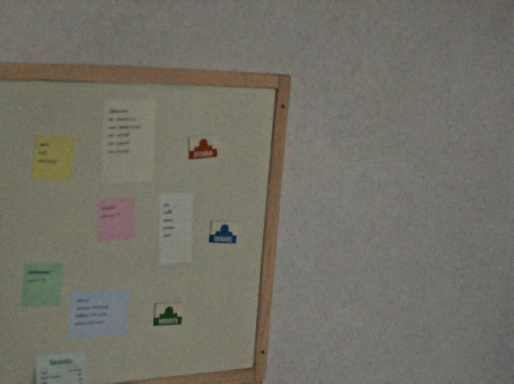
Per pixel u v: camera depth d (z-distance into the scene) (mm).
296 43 2281
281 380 2456
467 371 2797
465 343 2770
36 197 2004
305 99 2326
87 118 2029
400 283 2599
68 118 2006
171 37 2108
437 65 2518
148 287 2190
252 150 2262
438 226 2630
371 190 2486
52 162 2007
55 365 2099
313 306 2463
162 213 2171
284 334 2433
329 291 2480
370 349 2589
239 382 2361
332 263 2467
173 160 2159
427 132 2545
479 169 2667
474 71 2588
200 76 2140
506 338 2855
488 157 2676
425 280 2643
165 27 2095
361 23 2366
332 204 2431
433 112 2542
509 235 2778
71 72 1978
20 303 2032
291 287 2416
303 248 2411
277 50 2257
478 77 2600
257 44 2226
